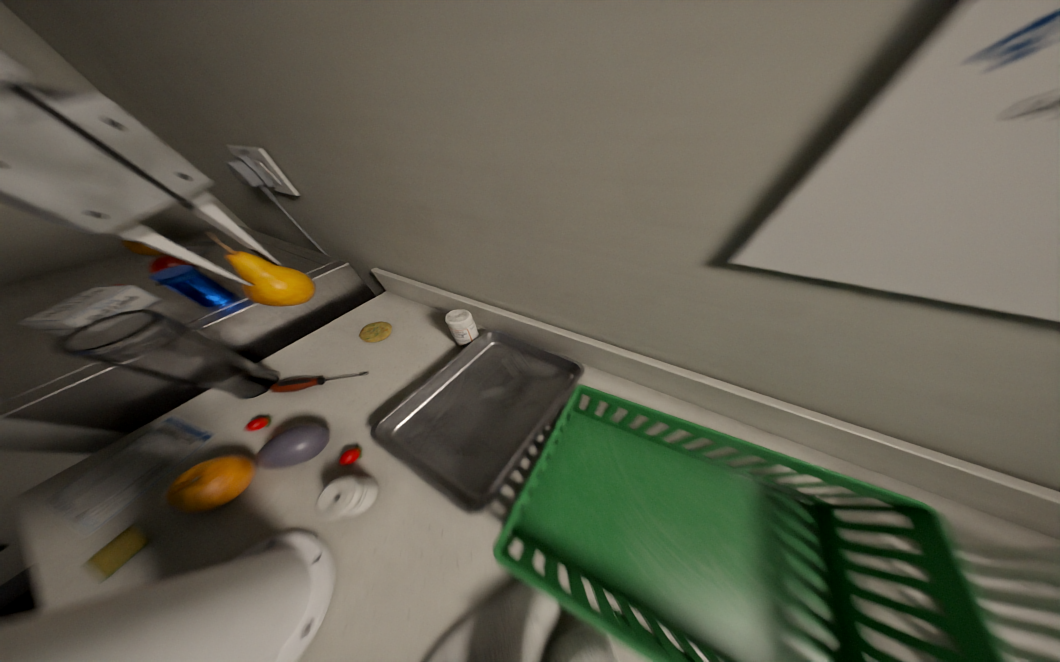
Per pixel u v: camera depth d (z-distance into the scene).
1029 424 0.205
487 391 0.408
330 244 0.611
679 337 0.311
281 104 0.319
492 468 0.325
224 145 0.472
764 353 0.271
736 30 0.127
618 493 0.298
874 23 0.110
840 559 0.245
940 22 0.104
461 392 0.408
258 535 0.284
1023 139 0.111
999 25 0.096
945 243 0.146
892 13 0.107
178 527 0.292
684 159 0.176
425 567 0.260
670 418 0.276
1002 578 0.213
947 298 0.164
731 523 0.275
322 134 0.326
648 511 0.285
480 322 0.509
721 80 0.142
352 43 0.220
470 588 0.248
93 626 0.136
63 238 0.592
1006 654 0.157
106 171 0.179
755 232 0.190
